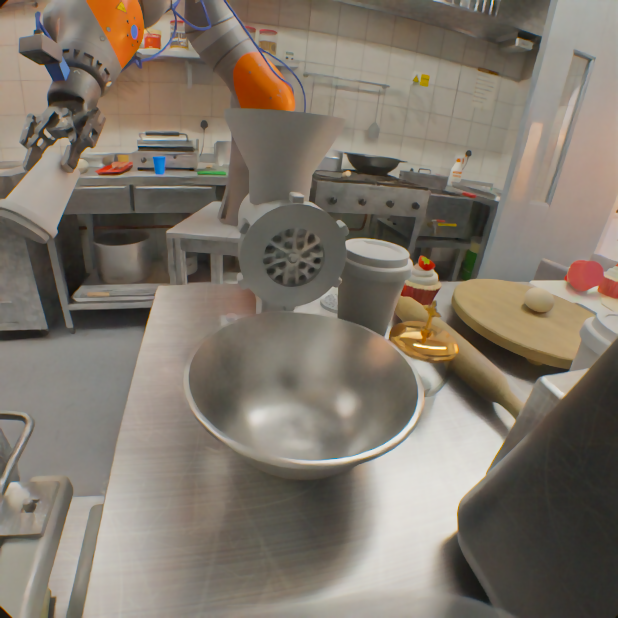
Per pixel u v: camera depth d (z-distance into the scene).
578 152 1.660
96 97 0.492
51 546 0.233
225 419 0.277
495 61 2.358
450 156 2.661
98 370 1.645
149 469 0.250
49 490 0.260
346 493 0.252
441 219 2.250
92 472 1.145
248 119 0.269
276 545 0.211
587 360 0.286
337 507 0.240
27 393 1.430
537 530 0.150
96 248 1.982
